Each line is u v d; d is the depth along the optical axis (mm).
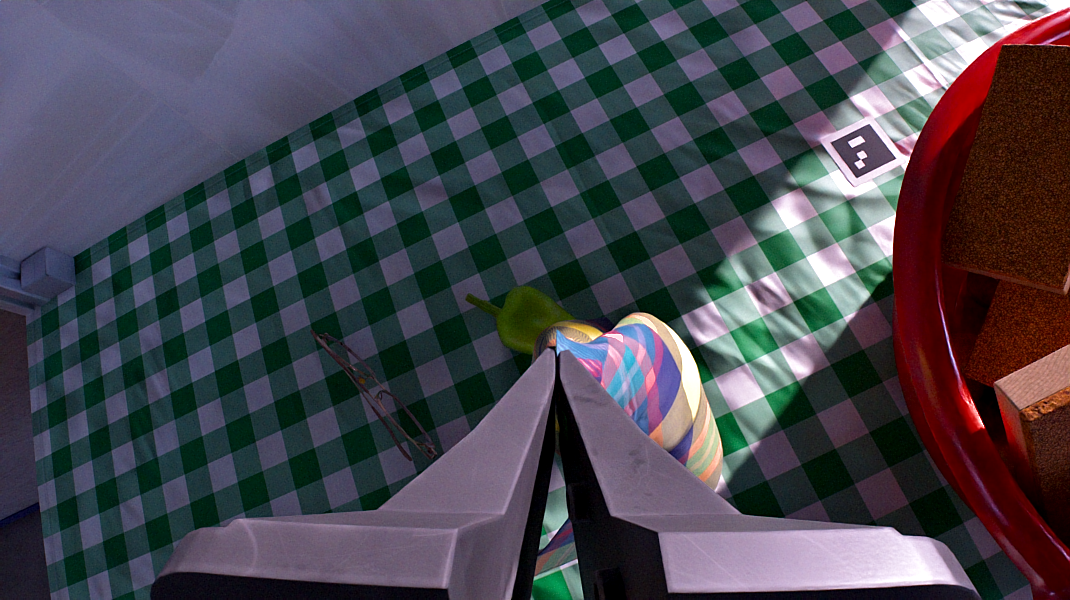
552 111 511
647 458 82
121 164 518
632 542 59
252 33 458
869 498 367
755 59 482
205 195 576
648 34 513
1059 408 211
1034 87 260
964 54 441
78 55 410
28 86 412
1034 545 226
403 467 445
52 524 503
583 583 97
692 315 430
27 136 449
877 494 366
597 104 503
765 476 386
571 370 112
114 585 470
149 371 527
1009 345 277
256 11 442
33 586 1375
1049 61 256
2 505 1322
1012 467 292
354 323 492
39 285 559
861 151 437
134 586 465
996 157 271
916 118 435
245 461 477
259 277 529
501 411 96
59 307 580
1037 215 254
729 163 459
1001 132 271
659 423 186
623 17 525
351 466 455
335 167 547
